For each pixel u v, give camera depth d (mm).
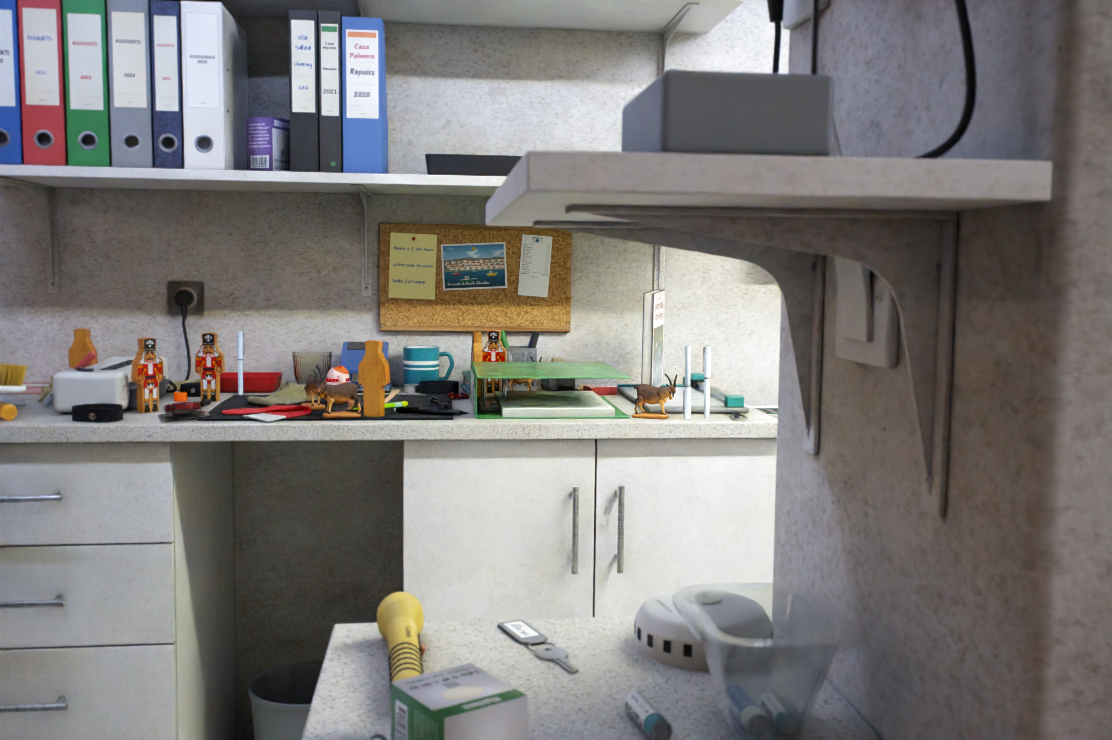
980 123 563
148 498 1902
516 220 763
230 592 2448
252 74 2415
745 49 2532
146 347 2011
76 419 1901
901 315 597
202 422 1909
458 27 2456
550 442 1972
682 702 728
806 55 828
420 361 2418
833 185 485
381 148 2168
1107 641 519
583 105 2502
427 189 2294
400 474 2531
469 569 1977
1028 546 519
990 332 552
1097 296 503
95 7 2075
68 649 1910
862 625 717
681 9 2275
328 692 738
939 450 597
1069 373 505
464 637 849
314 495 2513
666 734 663
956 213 584
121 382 1985
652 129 504
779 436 890
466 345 2521
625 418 2022
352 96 2153
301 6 2294
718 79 485
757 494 2025
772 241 584
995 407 547
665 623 801
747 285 2583
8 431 1849
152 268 2429
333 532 2526
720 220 580
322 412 2025
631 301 2555
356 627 870
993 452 549
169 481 1903
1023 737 525
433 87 2461
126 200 2410
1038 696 520
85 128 2092
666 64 2509
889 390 674
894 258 593
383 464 2525
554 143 2502
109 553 1903
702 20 2375
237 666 2529
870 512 704
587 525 1994
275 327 2470
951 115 595
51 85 2079
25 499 1837
